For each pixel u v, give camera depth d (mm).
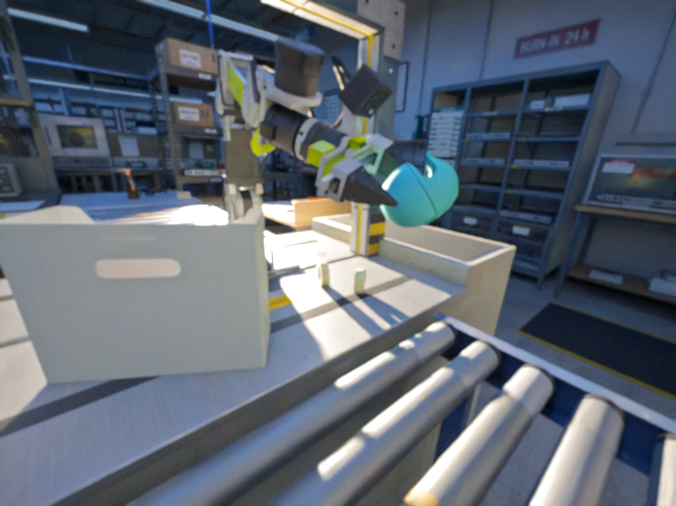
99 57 7525
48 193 1754
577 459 298
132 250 326
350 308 575
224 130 652
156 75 2563
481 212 3103
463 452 301
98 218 1212
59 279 325
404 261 814
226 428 355
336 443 521
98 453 285
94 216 1255
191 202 1685
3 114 1796
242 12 5844
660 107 2421
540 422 1382
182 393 359
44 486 256
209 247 339
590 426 336
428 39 3800
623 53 2520
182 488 259
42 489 254
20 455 281
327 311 560
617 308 2519
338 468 280
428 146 3440
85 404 338
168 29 6823
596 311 2452
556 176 3046
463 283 690
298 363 418
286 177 3173
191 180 2582
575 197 2710
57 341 349
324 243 989
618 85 2580
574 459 298
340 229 1003
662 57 2362
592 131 2448
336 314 551
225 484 271
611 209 2223
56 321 340
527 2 2951
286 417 332
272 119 399
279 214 1516
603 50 2608
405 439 322
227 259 347
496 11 3169
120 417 324
